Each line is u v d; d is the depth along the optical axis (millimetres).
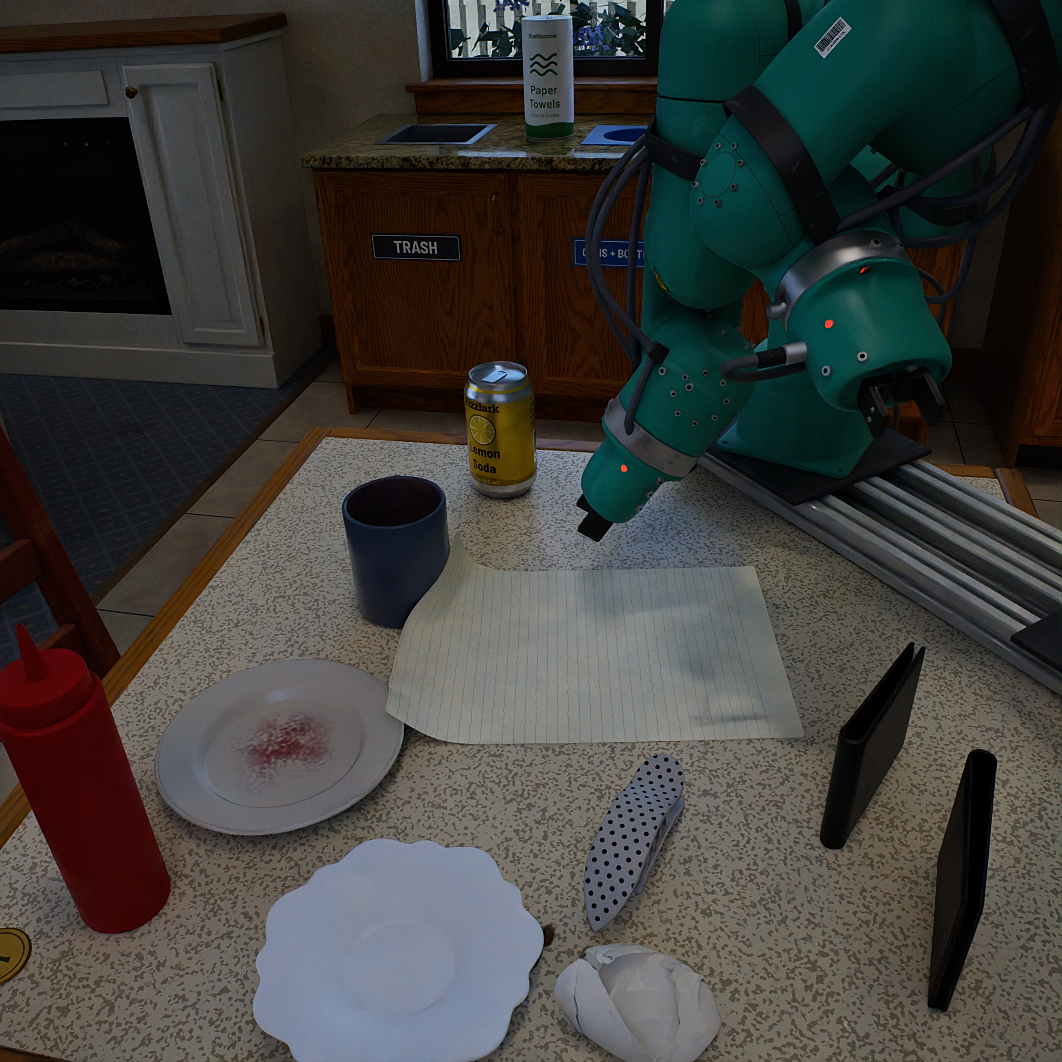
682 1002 499
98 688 515
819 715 711
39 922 584
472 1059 483
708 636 790
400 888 579
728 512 946
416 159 2401
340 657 785
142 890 569
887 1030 510
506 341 2624
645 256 738
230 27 2537
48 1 2942
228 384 3102
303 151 3030
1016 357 2488
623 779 667
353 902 571
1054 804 632
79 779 511
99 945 570
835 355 520
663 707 723
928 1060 495
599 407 2767
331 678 739
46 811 518
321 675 742
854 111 484
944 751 676
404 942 559
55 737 492
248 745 697
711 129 611
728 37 584
